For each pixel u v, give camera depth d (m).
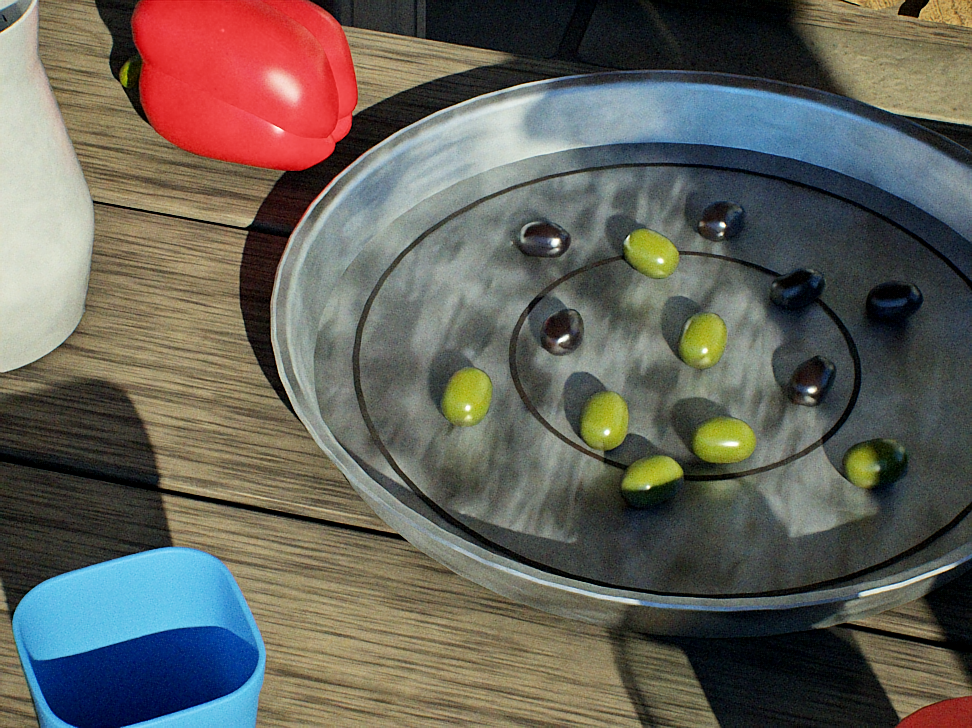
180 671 0.760
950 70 2.497
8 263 0.905
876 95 2.463
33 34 0.882
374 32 1.121
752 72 2.489
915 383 0.942
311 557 0.873
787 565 0.868
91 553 0.873
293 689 0.827
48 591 0.724
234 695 0.692
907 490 0.898
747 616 0.831
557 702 0.825
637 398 0.933
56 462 0.909
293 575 0.866
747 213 1.019
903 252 1.002
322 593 0.860
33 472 0.903
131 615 0.743
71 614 0.733
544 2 2.579
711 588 0.859
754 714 0.823
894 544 0.877
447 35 2.530
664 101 1.048
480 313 0.968
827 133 1.039
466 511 0.885
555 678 0.833
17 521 0.884
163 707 0.768
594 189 1.030
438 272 0.987
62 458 0.909
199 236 1.008
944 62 2.508
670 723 0.819
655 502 0.884
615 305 0.973
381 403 0.928
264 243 1.005
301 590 0.861
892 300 0.962
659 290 0.981
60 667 0.740
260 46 0.993
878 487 0.899
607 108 1.047
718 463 0.904
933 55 2.517
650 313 0.970
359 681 0.830
